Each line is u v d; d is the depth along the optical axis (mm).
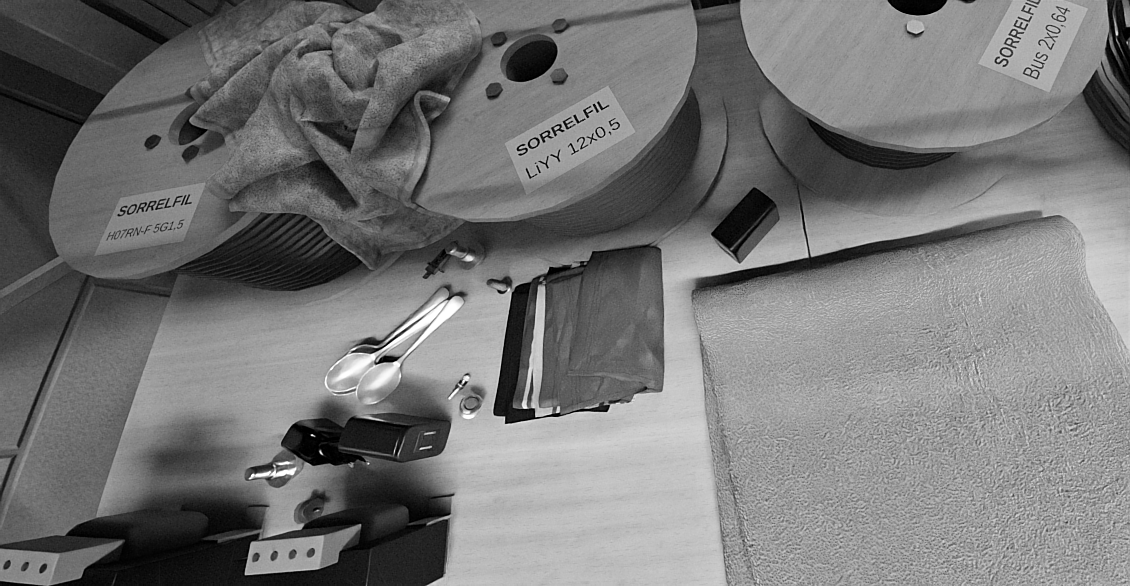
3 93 501
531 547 413
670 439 440
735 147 566
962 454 405
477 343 497
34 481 477
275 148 391
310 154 399
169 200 406
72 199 420
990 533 378
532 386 460
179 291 559
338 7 486
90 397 538
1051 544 371
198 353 522
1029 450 400
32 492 474
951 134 356
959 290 452
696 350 472
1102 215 488
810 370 445
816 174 527
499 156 388
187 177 415
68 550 322
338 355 505
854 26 408
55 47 496
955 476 398
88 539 351
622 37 430
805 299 448
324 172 421
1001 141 356
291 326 525
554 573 403
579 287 488
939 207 497
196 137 469
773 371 446
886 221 509
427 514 432
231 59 433
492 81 424
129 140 444
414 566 373
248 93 419
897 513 391
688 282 502
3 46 482
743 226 459
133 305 595
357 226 493
